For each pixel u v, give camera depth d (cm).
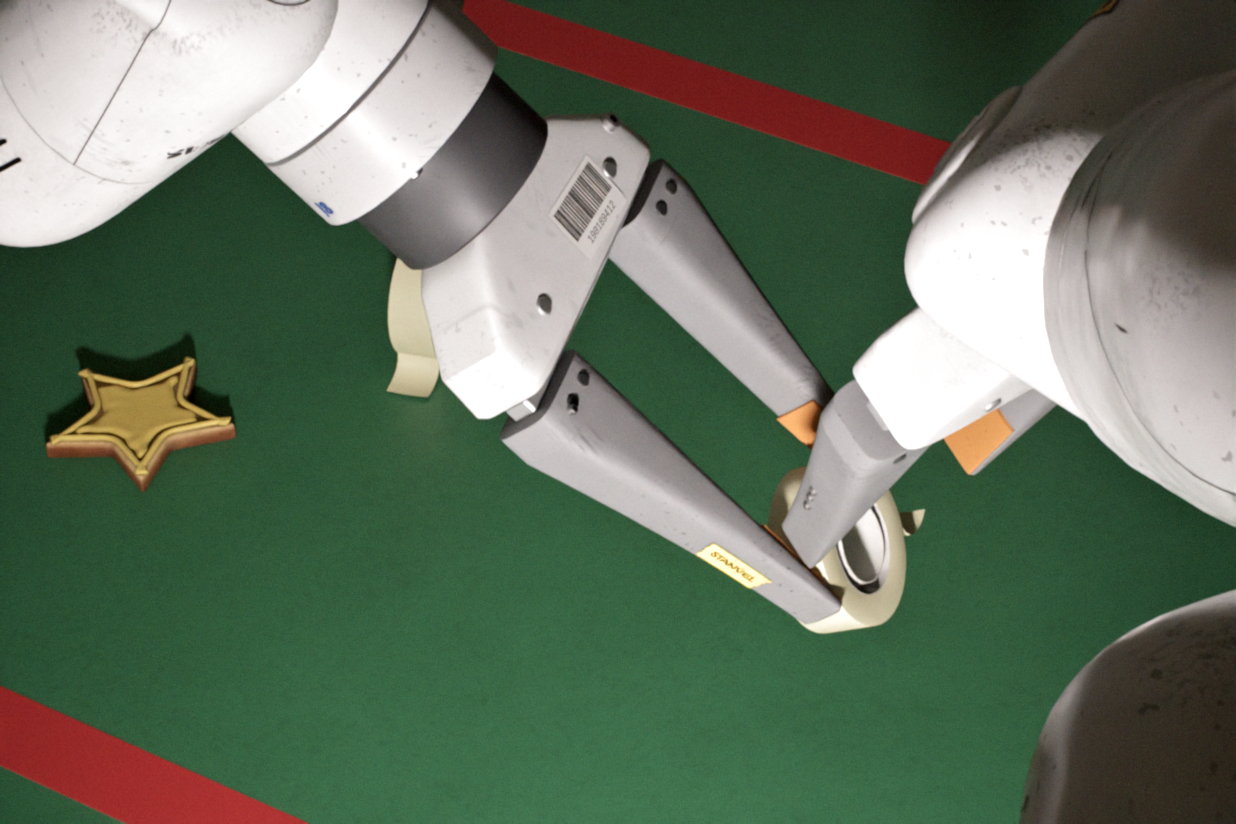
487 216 110.1
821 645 141.3
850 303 157.7
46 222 103.3
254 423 152.9
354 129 107.9
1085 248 64.7
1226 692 48.8
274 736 138.5
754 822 134.1
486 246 110.2
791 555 115.5
